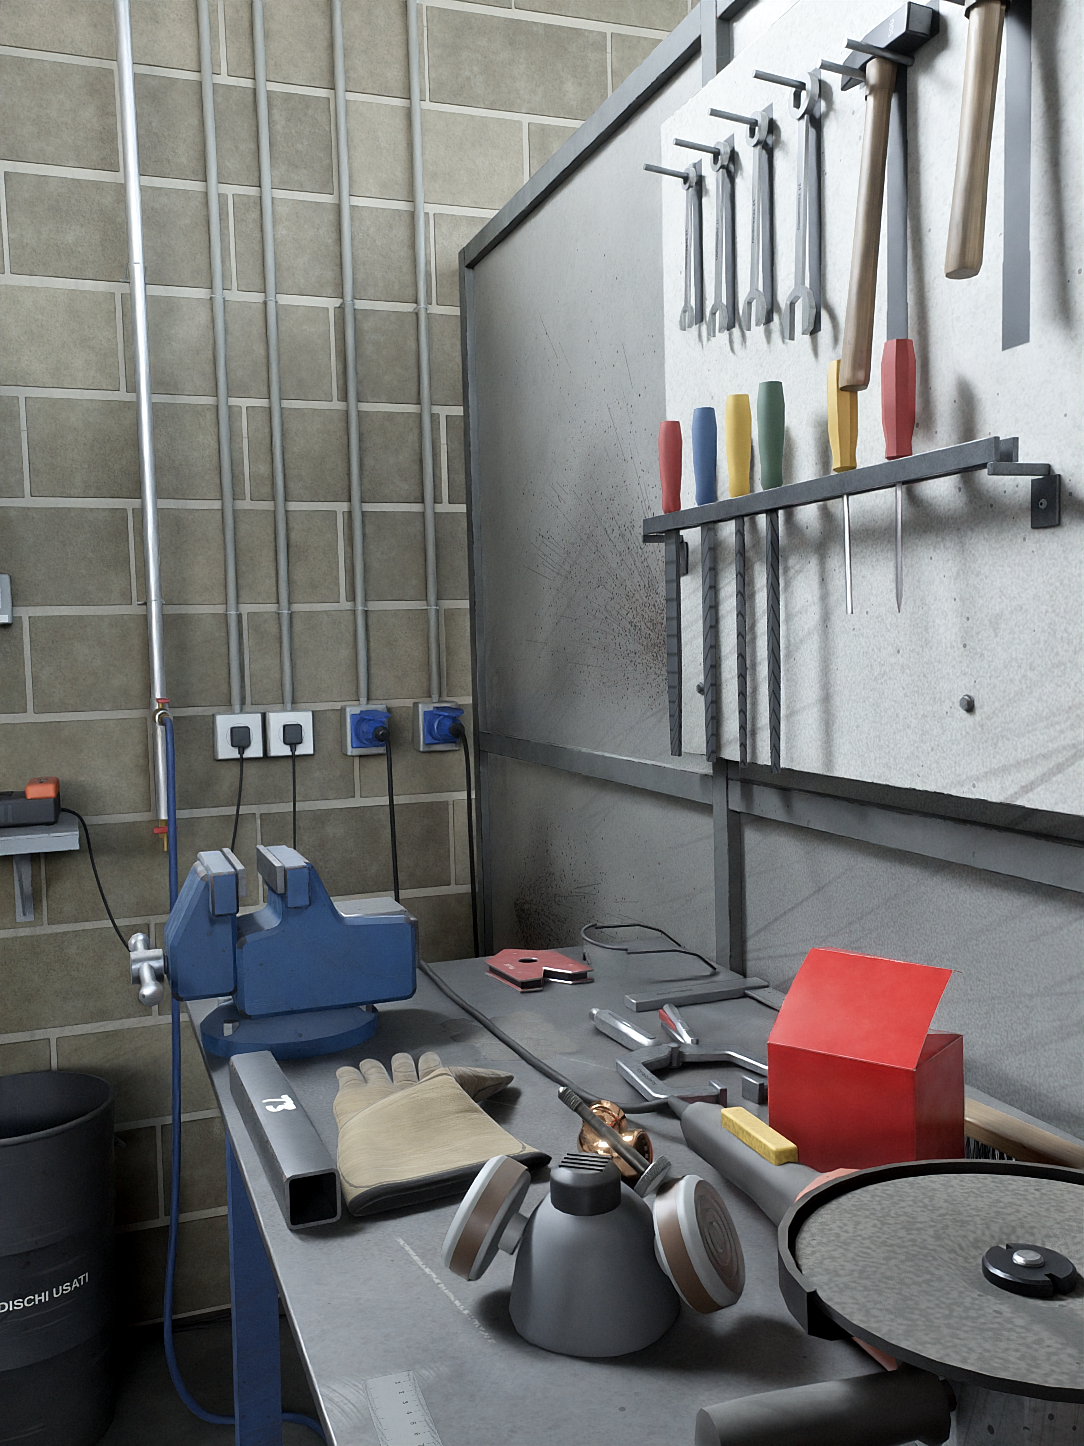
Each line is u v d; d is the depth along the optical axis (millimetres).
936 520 1173
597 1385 736
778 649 1366
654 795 1887
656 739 1871
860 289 1187
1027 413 1058
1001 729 1104
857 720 1304
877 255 1188
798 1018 974
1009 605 1088
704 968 1640
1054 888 1125
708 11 1593
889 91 1183
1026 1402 605
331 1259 893
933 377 1168
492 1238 796
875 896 1375
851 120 1270
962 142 1040
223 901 1310
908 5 1139
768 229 1422
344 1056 1329
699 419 1482
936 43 1147
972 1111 1022
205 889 1327
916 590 1204
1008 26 1062
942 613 1170
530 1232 797
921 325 1181
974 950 1228
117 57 2316
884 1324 588
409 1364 762
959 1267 654
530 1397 726
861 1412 611
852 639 1306
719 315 1491
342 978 1376
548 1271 777
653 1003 1462
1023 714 1078
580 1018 1438
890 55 1168
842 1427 605
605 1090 1208
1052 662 1044
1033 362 1050
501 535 2490
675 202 1629
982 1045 1225
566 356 2130
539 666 2323
